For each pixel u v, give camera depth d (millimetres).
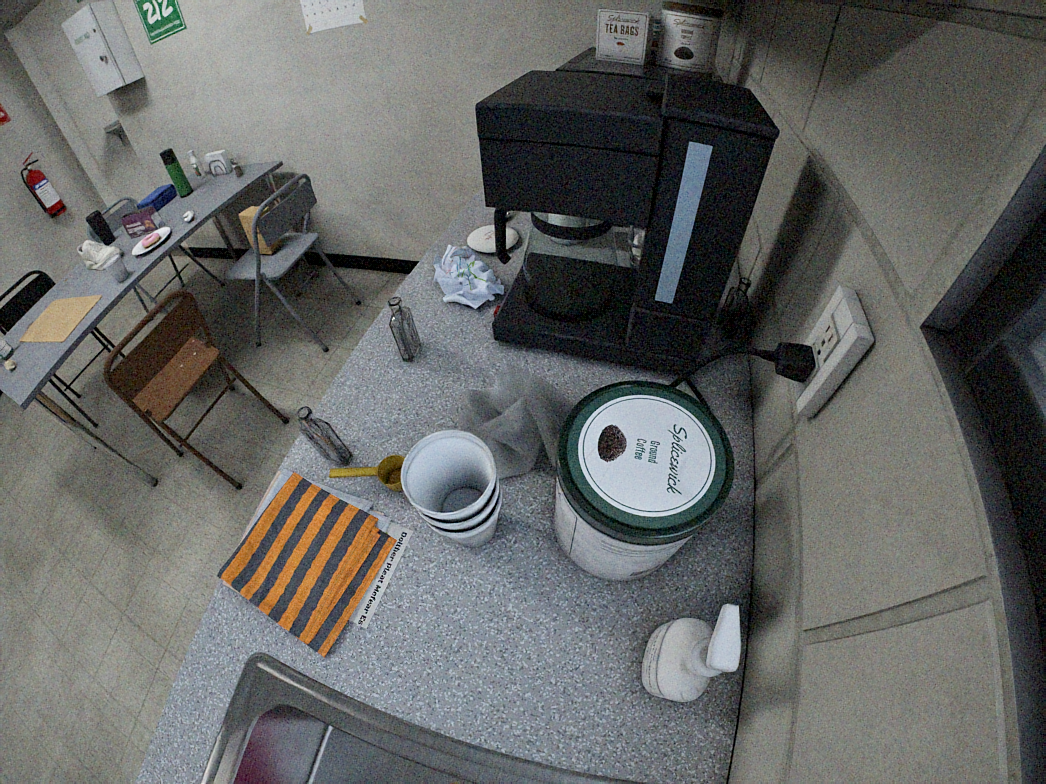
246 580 391
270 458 1508
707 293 462
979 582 137
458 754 313
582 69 759
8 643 849
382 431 541
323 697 335
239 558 400
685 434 343
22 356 898
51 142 1631
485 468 382
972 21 141
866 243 307
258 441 1555
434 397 575
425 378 596
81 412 1499
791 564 345
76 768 665
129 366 889
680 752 313
